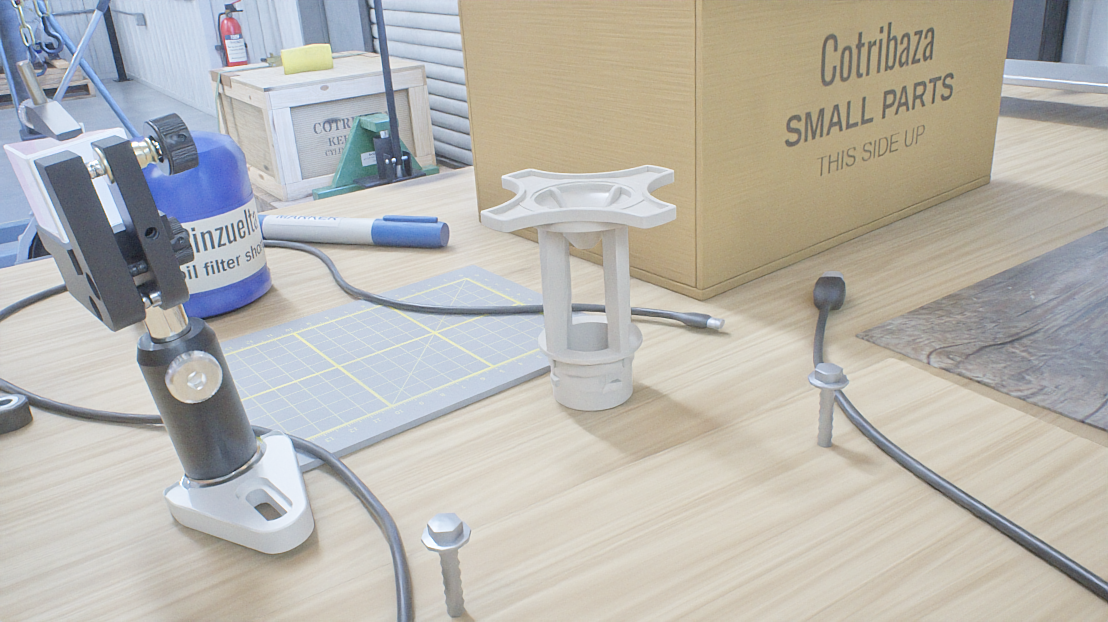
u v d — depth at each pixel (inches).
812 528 10.52
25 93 116.18
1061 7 74.24
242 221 18.55
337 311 18.23
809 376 11.86
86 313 19.37
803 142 18.47
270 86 138.95
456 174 28.46
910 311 16.64
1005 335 15.49
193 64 254.27
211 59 235.60
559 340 13.76
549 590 9.83
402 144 145.95
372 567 10.93
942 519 10.53
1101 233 19.74
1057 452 11.64
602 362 13.55
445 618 9.53
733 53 16.49
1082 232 20.00
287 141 142.45
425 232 21.53
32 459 13.85
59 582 11.08
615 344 13.66
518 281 19.47
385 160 136.91
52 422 14.91
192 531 11.85
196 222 17.73
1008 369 14.38
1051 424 12.90
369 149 142.99
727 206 17.51
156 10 273.66
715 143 16.83
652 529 10.69
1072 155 25.81
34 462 13.76
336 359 16.14
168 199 17.41
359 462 13.14
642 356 15.73
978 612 9.13
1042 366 14.40
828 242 19.96
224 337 17.69
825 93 18.50
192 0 234.21
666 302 17.88
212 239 18.01
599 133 18.78
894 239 20.37
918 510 10.71
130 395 15.63
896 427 12.42
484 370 15.35
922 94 20.72
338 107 146.31
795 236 19.14
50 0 323.40
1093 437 12.54
